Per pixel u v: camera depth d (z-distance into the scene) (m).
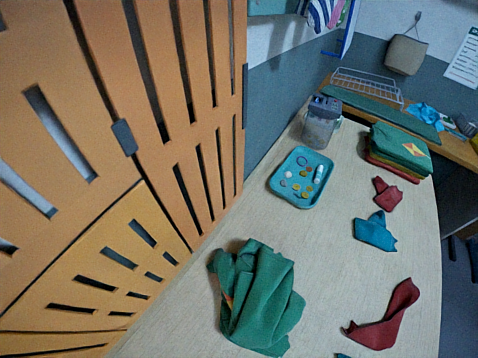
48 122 0.089
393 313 0.251
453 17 0.474
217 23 0.145
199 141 0.204
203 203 0.277
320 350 0.240
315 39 0.512
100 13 0.072
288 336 0.258
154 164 0.161
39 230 0.088
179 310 0.308
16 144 0.065
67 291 0.118
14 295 0.077
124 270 0.178
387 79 0.893
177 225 0.239
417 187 0.463
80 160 0.119
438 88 0.709
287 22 0.301
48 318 0.104
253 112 0.344
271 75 0.342
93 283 0.169
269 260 0.316
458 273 0.825
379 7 0.675
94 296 0.148
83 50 0.089
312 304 0.301
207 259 0.381
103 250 0.169
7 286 0.072
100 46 0.082
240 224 0.436
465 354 0.495
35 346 0.095
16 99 0.058
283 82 0.415
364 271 0.329
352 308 0.282
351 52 0.938
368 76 0.962
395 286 0.292
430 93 0.756
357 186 0.488
